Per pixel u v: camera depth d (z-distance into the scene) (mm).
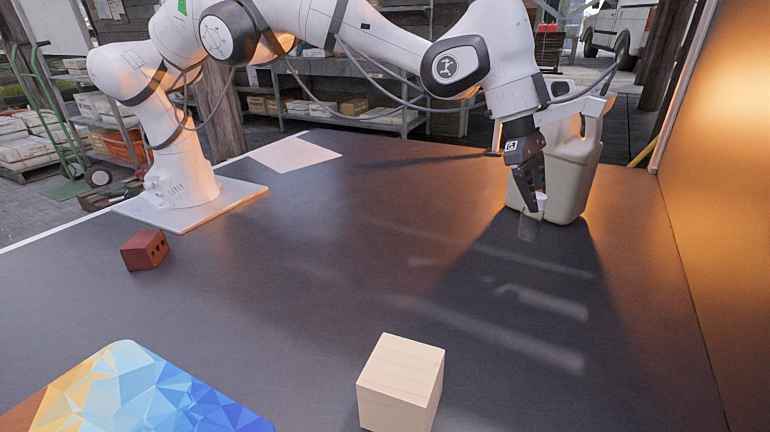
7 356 545
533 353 523
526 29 535
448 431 428
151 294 662
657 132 3269
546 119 564
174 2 677
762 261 436
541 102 547
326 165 1227
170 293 663
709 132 721
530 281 664
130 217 926
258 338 562
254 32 622
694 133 814
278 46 681
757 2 639
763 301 415
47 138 3622
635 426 427
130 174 3445
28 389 494
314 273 703
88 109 3272
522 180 584
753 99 563
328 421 443
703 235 629
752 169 514
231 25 603
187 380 498
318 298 640
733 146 595
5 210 2830
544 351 526
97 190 2807
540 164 655
